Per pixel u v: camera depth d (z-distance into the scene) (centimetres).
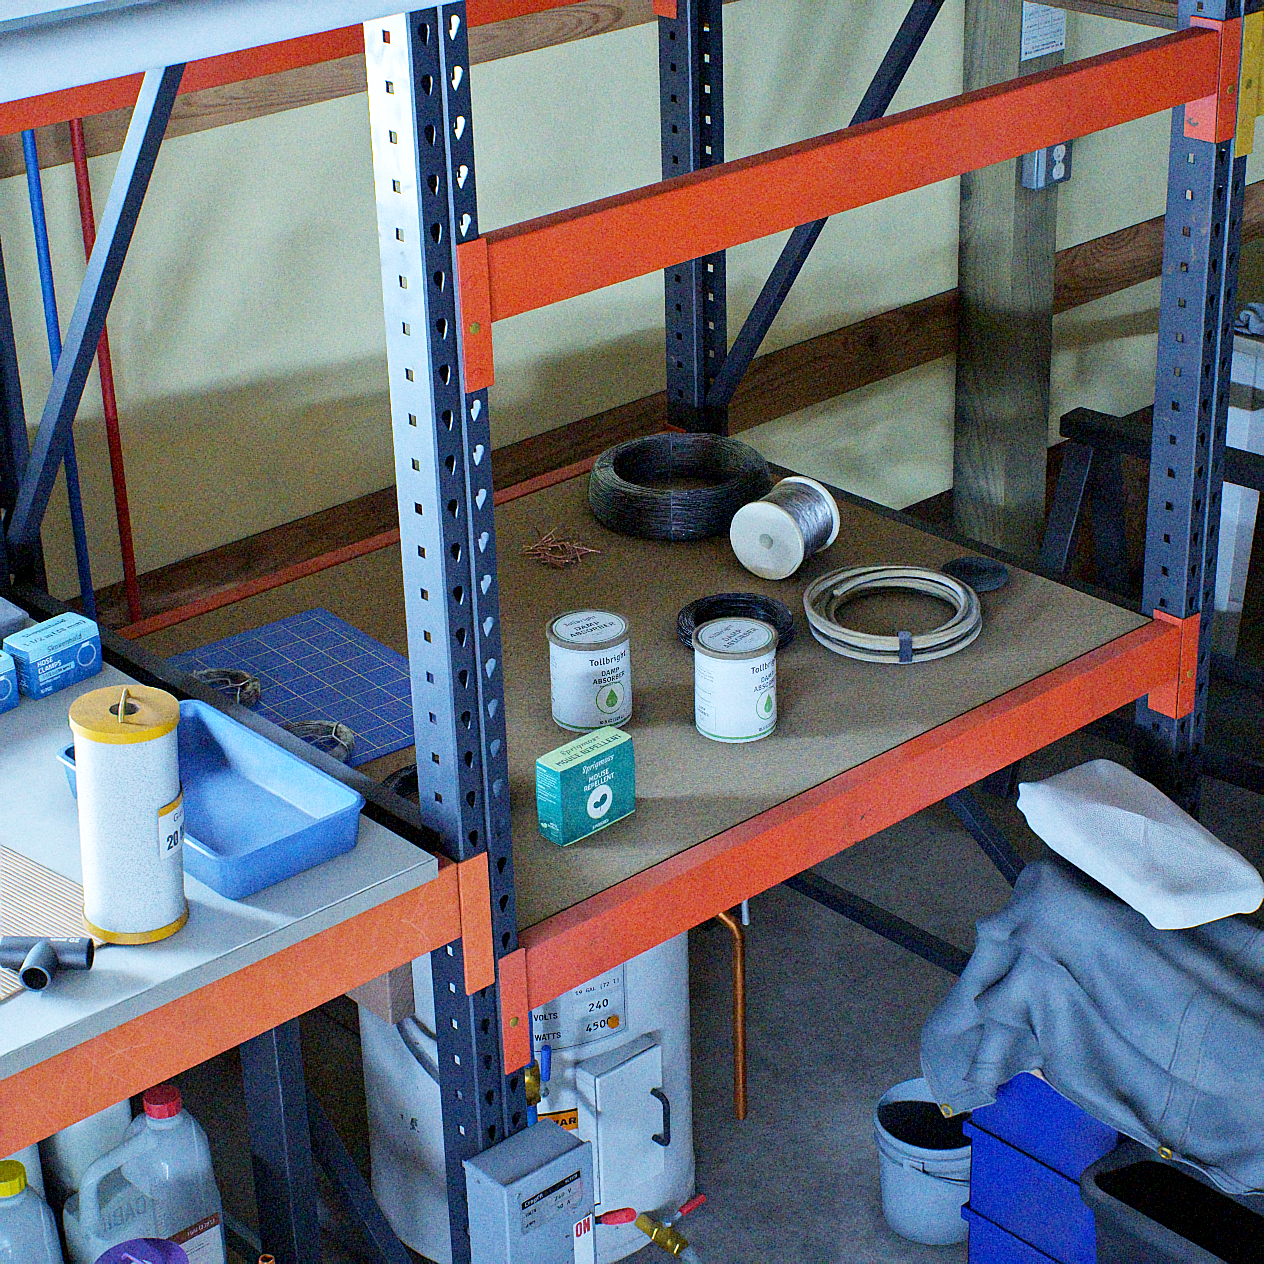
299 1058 332.5
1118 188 586.6
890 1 520.4
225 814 311.9
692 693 377.1
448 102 271.2
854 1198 428.9
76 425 425.8
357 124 444.4
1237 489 561.7
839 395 546.0
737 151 505.2
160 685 352.9
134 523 439.2
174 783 283.9
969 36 536.6
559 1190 322.8
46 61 152.7
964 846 525.4
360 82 441.6
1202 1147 361.6
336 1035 473.7
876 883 514.0
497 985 317.0
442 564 290.4
